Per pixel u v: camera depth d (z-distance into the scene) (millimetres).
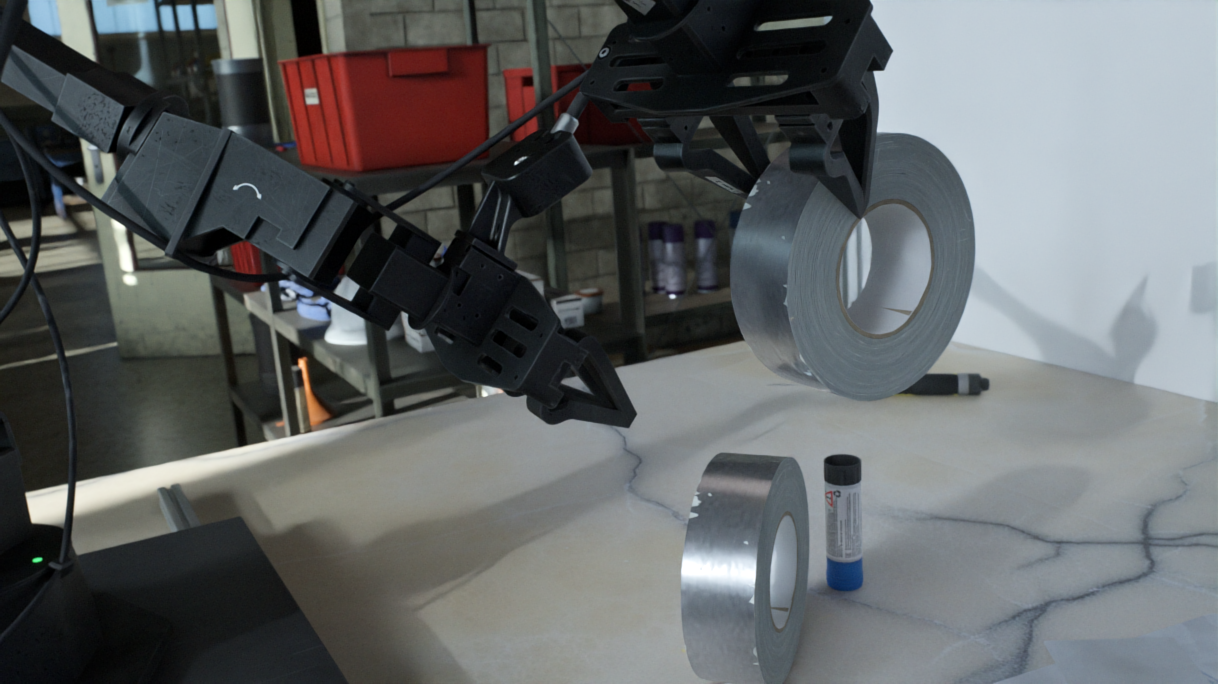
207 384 4976
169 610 769
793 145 487
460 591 826
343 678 664
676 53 480
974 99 1326
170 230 543
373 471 1097
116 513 1033
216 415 4480
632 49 529
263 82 3399
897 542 856
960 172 1366
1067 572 789
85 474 3873
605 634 748
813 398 1231
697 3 453
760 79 3600
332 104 2159
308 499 1034
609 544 889
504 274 598
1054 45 1215
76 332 6337
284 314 2897
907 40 1404
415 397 3509
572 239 4727
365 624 785
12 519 684
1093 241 1216
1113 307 1208
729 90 469
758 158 567
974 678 665
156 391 4918
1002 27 1272
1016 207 1300
